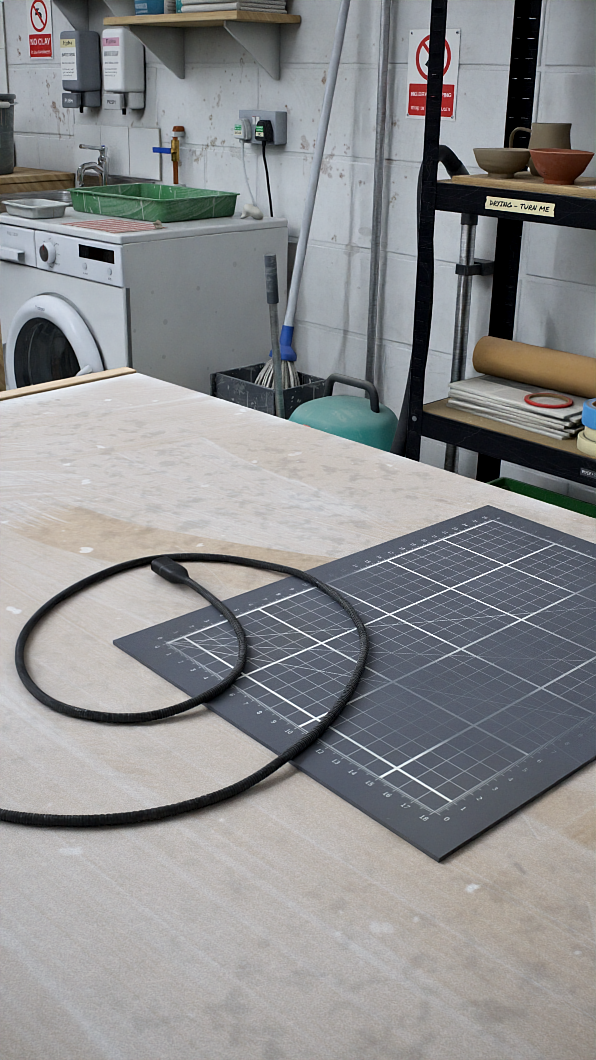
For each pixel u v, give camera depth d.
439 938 0.364
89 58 3.313
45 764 0.453
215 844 0.407
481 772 0.450
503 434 2.066
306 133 2.824
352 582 0.618
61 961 0.351
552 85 2.286
